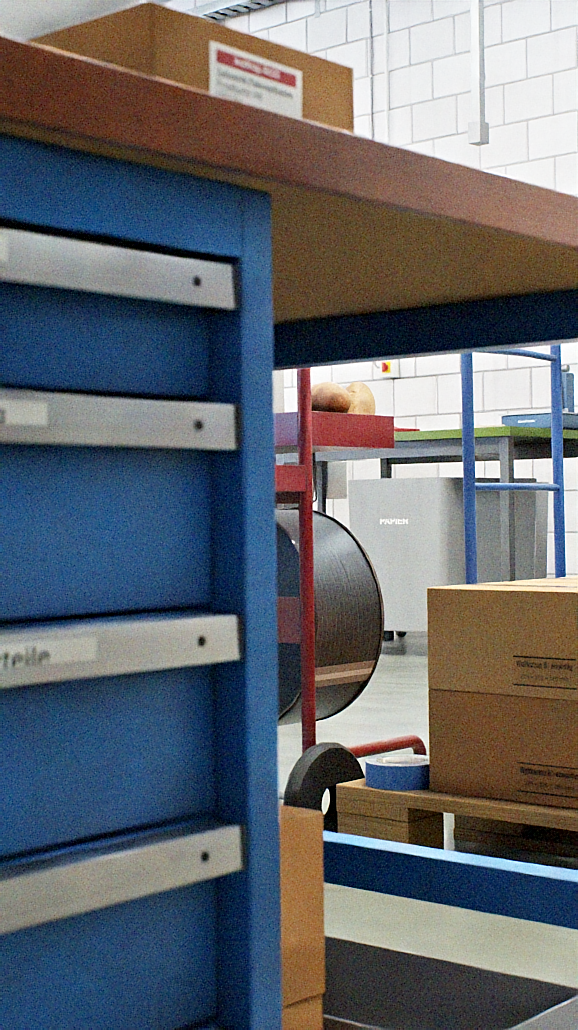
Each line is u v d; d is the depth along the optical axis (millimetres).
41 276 928
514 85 8825
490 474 8950
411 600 6276
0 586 938
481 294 1618
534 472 8759
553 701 2330
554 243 1309
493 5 8921
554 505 3503
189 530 1059
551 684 2330
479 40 7404
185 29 1099
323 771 2607
